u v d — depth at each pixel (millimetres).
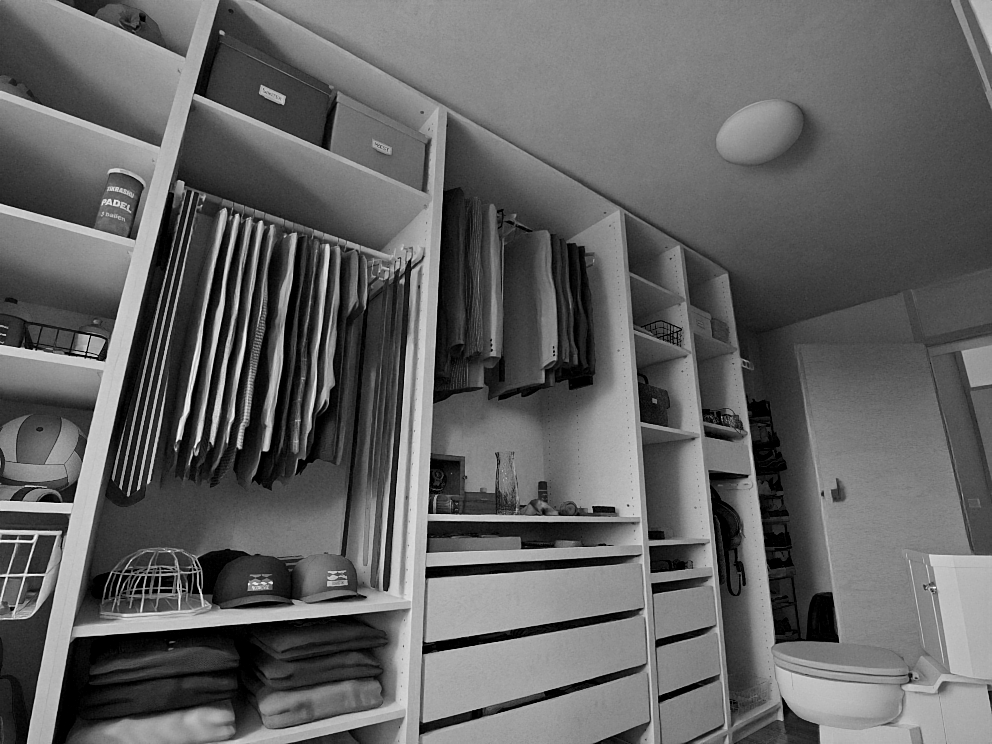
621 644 1714
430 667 1276
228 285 1375
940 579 1483
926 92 1702
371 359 1811
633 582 1820
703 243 2723
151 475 1028
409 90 1673
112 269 1168
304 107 1439
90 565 1232
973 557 1427
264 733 1045
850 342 3447
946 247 2693
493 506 1865
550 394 2475
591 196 2225
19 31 1120
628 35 1541
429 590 1323
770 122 1775
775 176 2172
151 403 1055
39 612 1231
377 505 1421
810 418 2974
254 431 1338
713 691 1973
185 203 1186
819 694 1582
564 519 1678
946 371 4409
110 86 1286
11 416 1283
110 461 1241
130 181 1155
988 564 1406
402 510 1412
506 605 1461
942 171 2097
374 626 1426
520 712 1408
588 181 2237
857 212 2410
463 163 2026
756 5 1431
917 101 1742
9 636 1185
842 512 2789
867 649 1750
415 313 1577
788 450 3658
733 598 2530
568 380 2357
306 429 1266
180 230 1167
